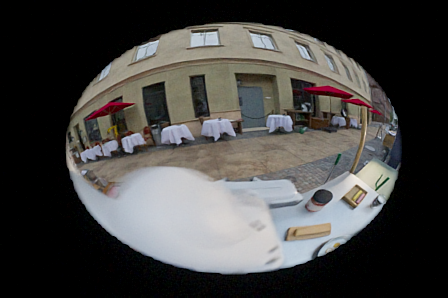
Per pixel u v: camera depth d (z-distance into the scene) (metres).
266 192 0.177
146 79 2.460
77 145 2.210
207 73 2.945
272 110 4.278
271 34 1.797
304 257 0.071
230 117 3.929
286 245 0.142
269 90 4.032
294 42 2.113
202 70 2.841
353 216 0.145
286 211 0.276
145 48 1.418
